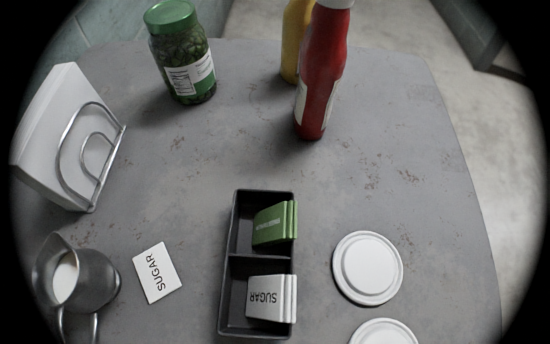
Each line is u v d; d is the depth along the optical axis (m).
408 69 0.447
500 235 1.060
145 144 0.348
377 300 0.257
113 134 0.340
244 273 0.268
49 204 0.299
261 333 0.221
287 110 0.385
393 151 0.355
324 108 0.301
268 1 1.942
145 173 0.326
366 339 0.235
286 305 0.210
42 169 0.219
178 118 0.371
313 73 0.252
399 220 0.306
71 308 0.193
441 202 0.320
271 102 0.392
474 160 1.257
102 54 0.449
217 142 0.353
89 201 0.289
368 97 0.405
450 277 0.274
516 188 1.185
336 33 0.222
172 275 0.264
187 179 0.324
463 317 0.252
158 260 0.271
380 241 0.288
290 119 0.376
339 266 0.273
